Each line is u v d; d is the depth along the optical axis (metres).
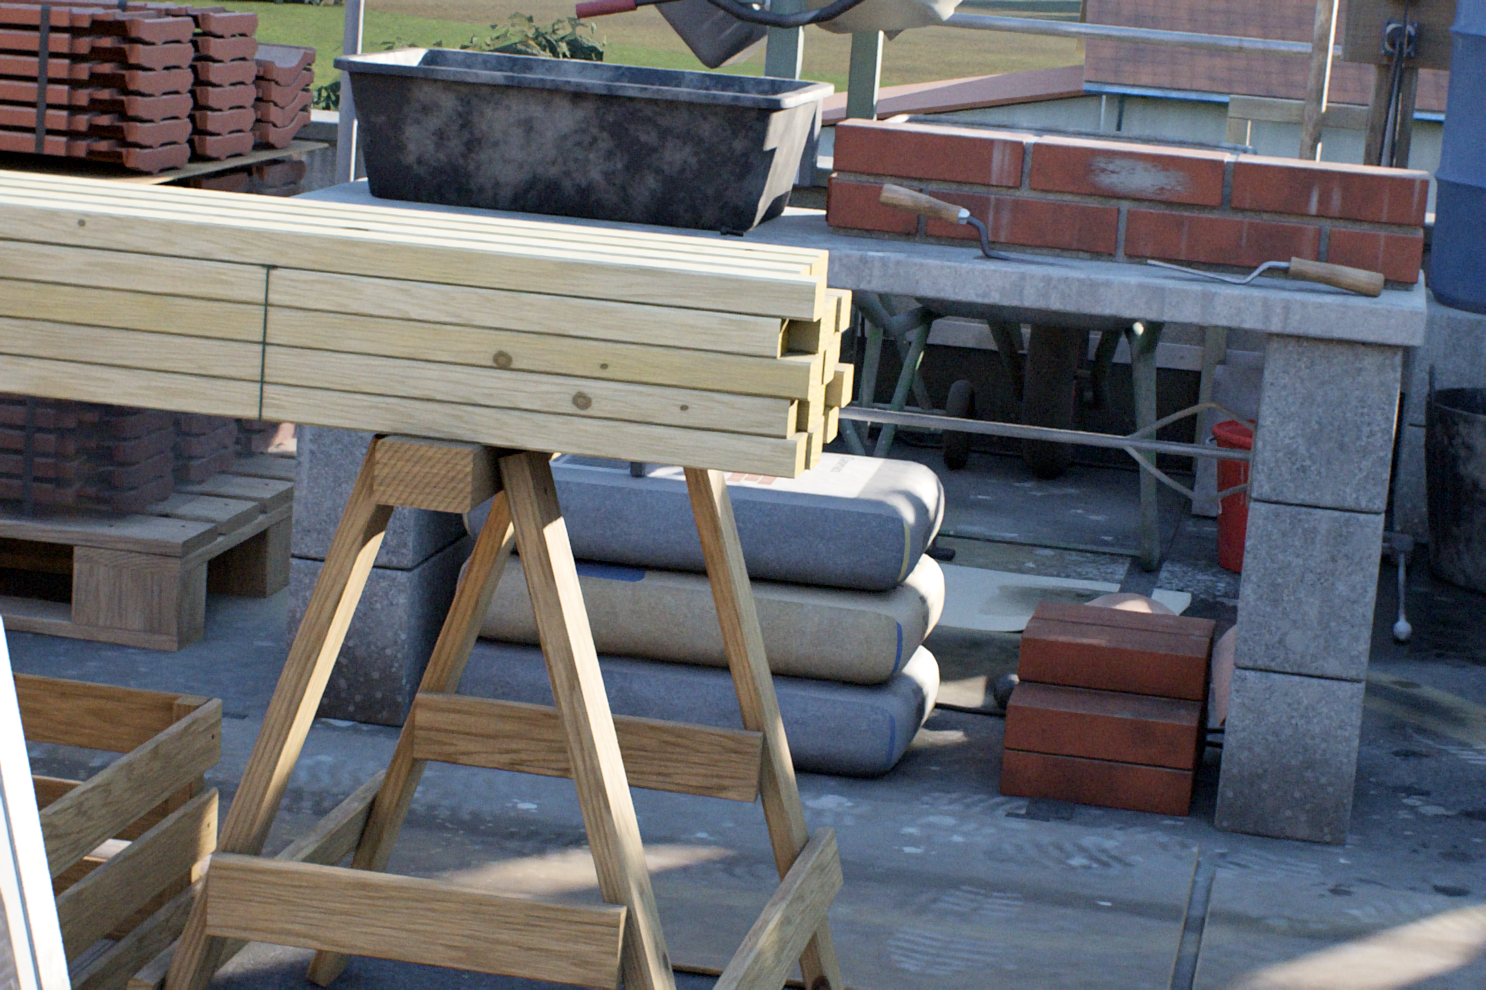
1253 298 3.692
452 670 3.004
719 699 3.924
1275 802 3.805
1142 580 5.201
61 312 2.402
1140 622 4.107
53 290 2.400
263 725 2.466
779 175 3.996
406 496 2.349
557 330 2.333
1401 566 5.370
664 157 3.849
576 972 2.425
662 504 3.901
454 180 3.911
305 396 2.376
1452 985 3.297
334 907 2.453
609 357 2.329
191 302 2.381
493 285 2.339
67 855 2.697
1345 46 5.994
